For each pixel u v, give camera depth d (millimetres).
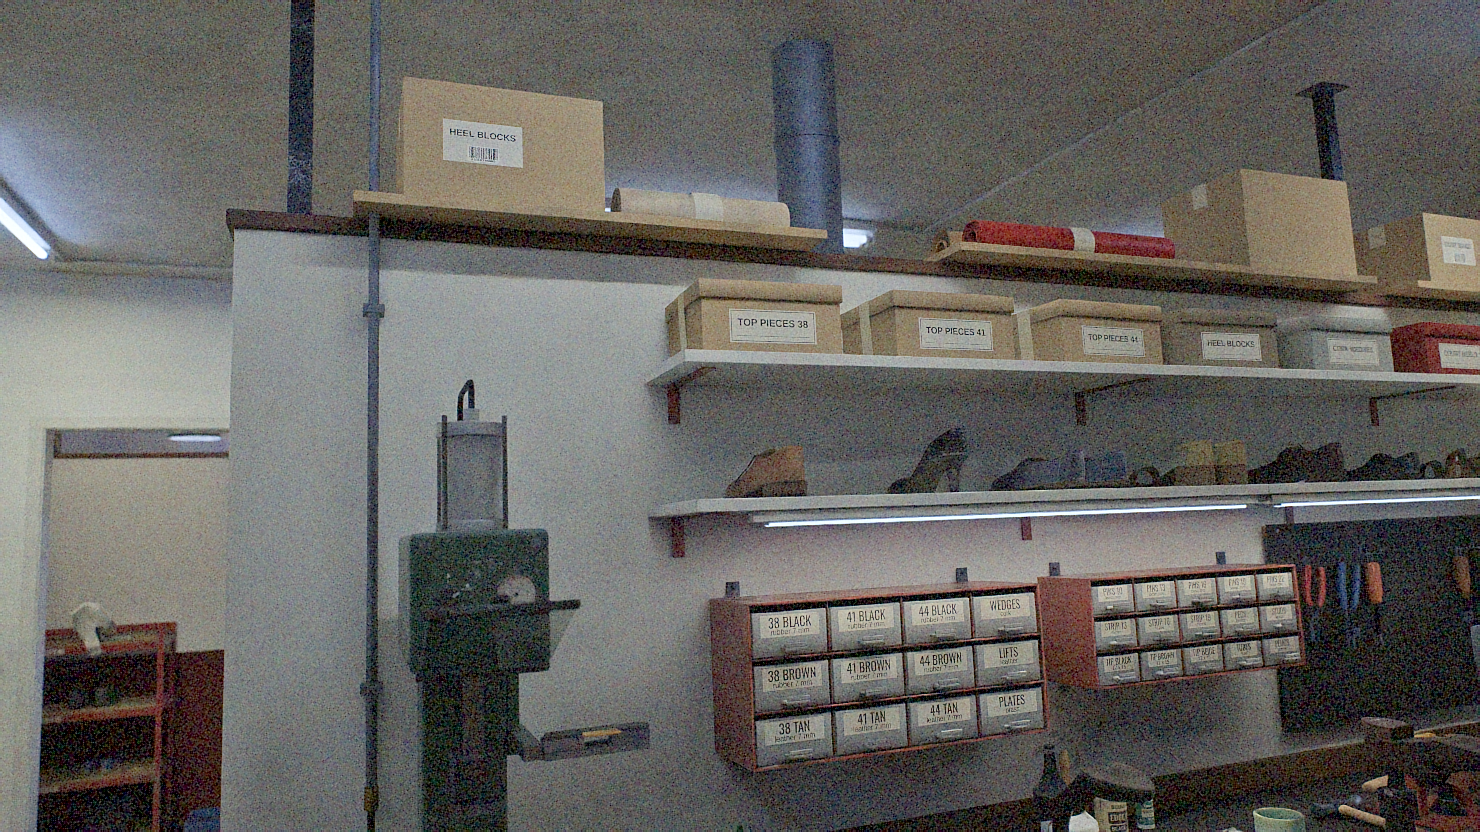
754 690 1728
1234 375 2162
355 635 1681
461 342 1810
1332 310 2683
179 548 5508
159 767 5001
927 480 1939
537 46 2421
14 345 4038
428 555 1340
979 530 2172
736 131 2982
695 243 1997
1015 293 2293
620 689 1835
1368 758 1875
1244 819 2136
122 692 5321
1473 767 1693
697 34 2395
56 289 4119
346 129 2851
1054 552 2239
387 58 2448
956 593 1959
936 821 2019
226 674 1602
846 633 1806
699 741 1878
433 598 1335
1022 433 2249
